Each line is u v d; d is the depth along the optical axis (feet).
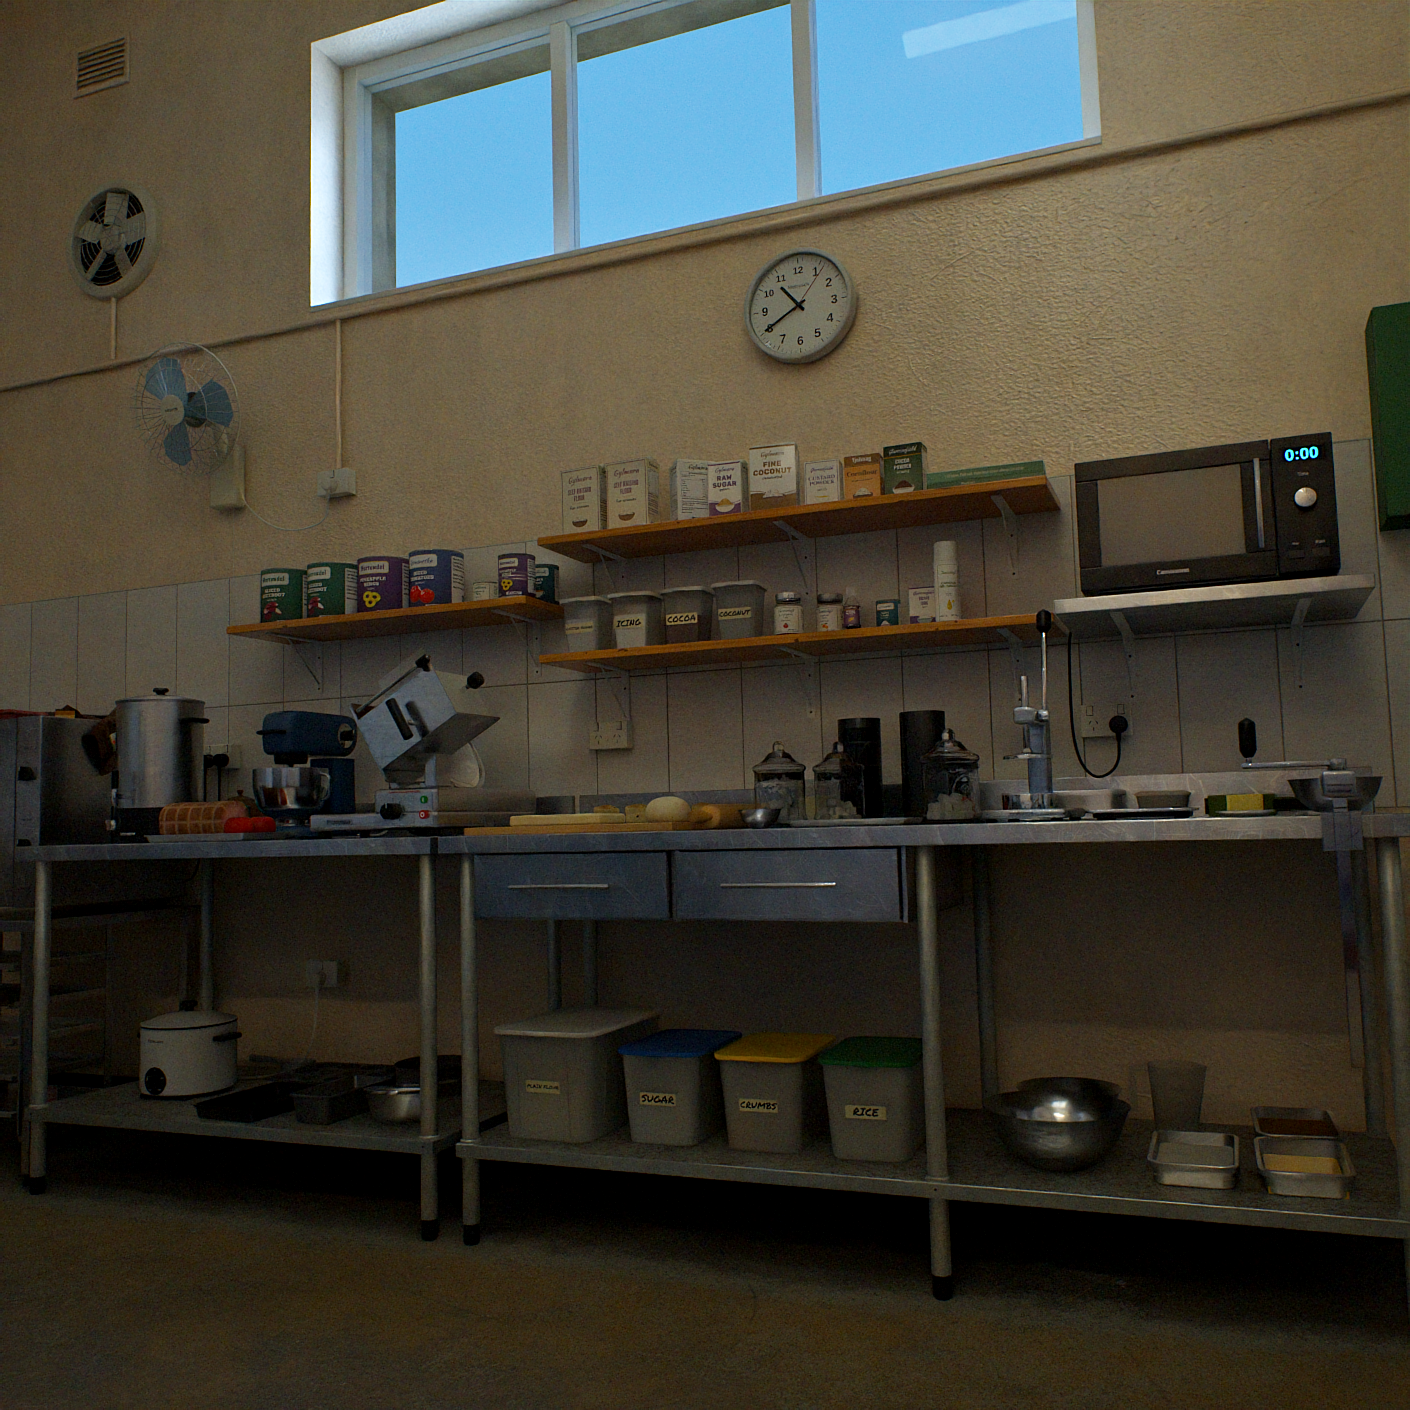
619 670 11.383
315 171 13.415
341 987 12.453
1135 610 8.670
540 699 11.825
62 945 13.869
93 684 13.946
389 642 12.510
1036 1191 7.749
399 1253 9.092
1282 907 9.371
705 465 10.927
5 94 15.202
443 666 12.253
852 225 11.028
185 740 11.598
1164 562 8.527
